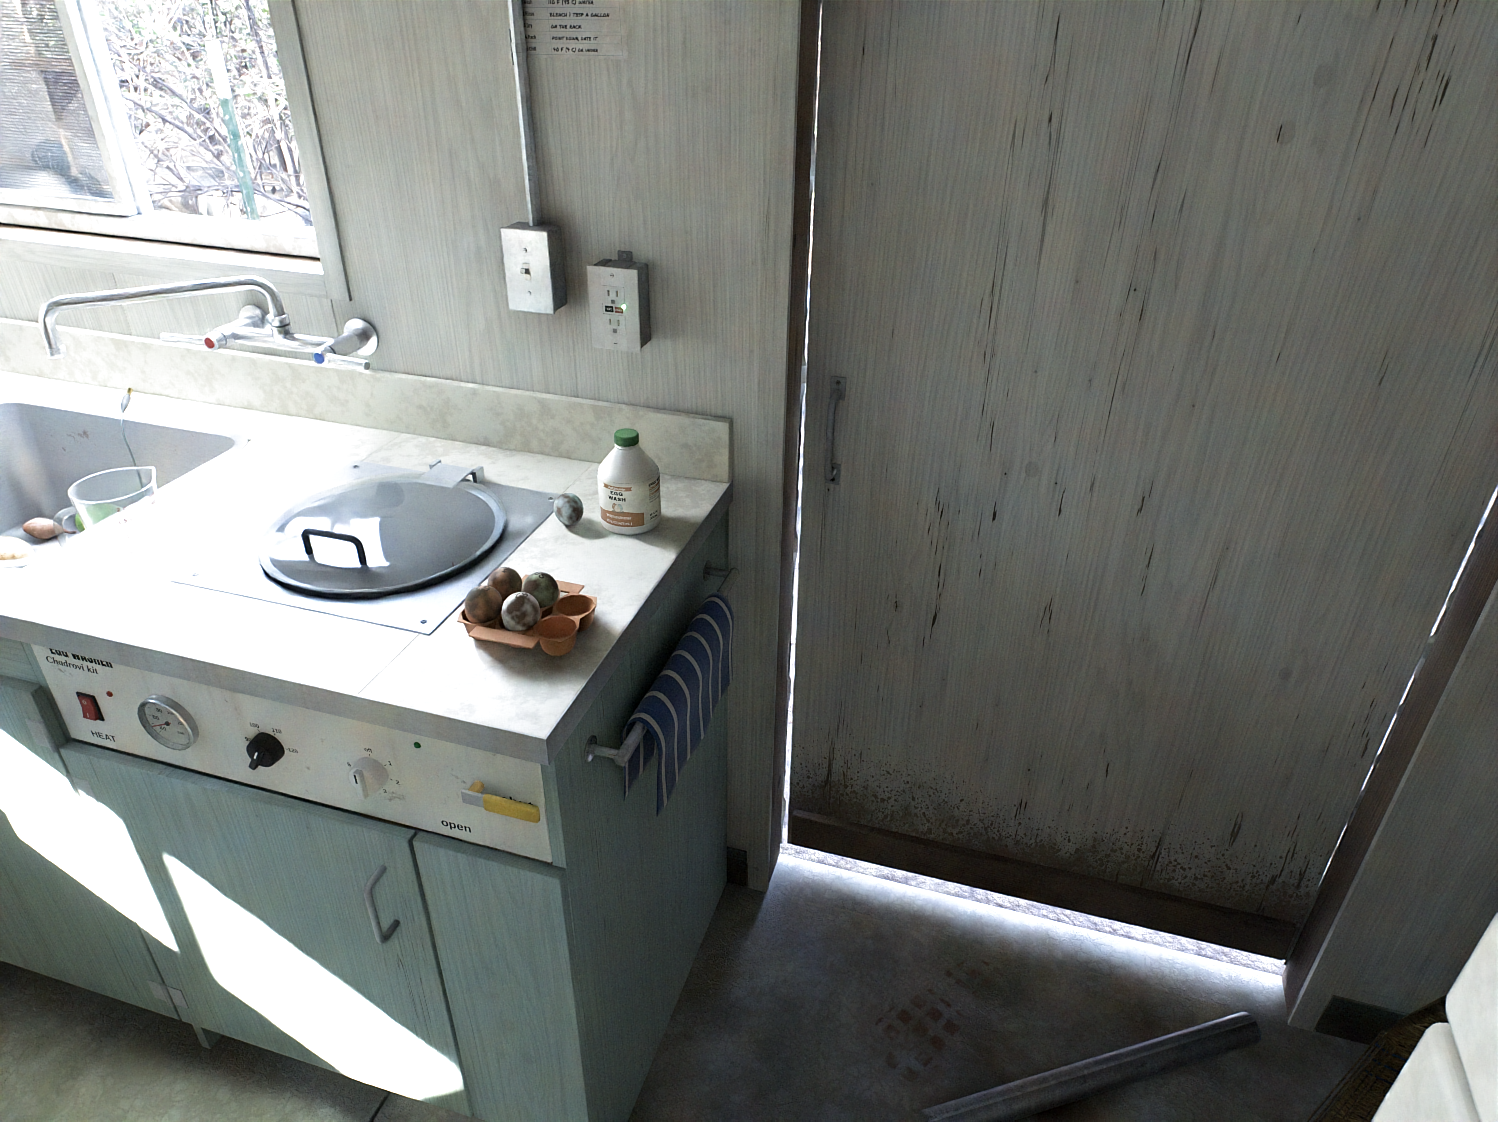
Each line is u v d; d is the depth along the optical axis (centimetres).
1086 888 184.6
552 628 116.4
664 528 139.9
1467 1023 53.0
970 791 183.6
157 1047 167.6
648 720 118.7
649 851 145.5
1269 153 120.7
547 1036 131.2
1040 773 176.9
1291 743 159.5
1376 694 151.2
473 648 115.1
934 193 134.0
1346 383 130.9
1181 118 121.5
